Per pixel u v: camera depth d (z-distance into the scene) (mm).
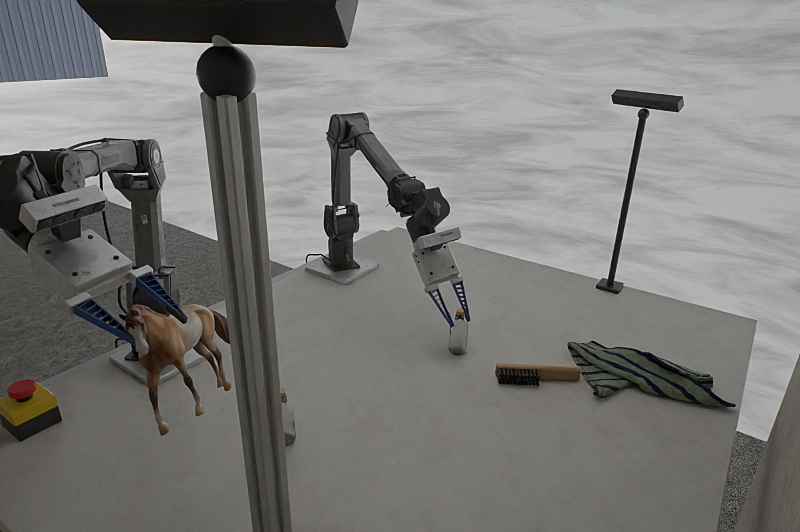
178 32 254
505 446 921
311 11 227
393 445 917
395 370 1117
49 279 643
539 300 1421
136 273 679
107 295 3253
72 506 787
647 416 1002
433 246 1123
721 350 1217
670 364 1118
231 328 315
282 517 377
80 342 2775
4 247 3892
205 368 1108
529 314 1350
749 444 2198
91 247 674
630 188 1380
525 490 834
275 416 343
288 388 1054
